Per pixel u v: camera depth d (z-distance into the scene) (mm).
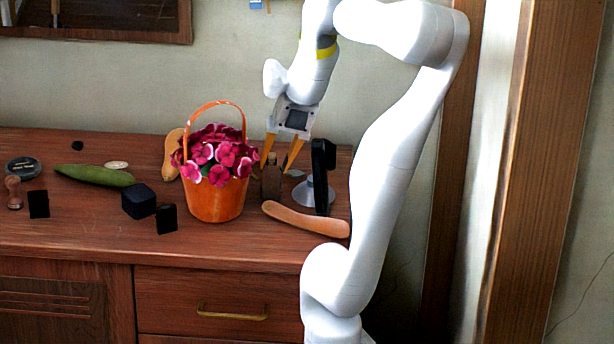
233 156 2201
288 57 2395
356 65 2396
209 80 2435
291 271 2191
